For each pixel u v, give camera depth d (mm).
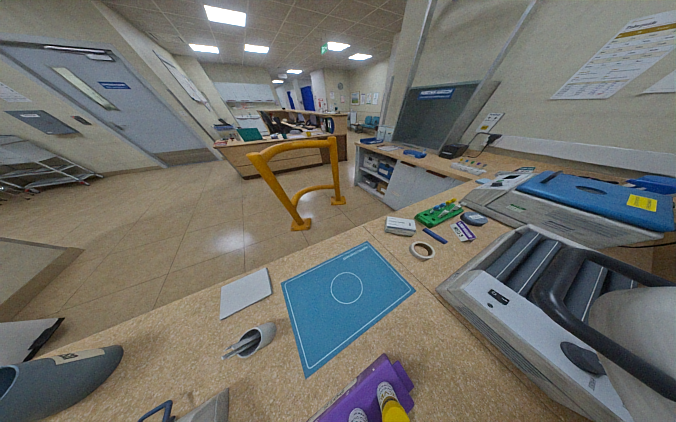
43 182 2163
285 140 2257
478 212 557
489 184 523
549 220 396
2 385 186
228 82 4939
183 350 250
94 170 2557
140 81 2137
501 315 213
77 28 1646
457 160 1062
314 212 1728
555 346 186
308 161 2792
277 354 245
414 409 200
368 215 1673
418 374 226
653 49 524
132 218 1666
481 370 228
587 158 719
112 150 2475
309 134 2396
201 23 2311
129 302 952
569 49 647
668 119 559
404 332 267
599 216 329
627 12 530
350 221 1590
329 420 178
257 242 1359
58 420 195
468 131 1099
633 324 64
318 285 335
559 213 375
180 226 1548
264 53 3688
